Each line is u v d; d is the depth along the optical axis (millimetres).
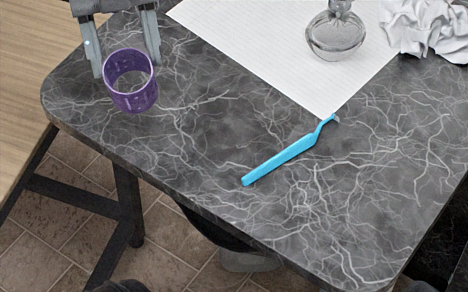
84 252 2198
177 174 1195
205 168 1201
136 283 1225
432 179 1194
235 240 1343
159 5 1370
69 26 1576
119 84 1281
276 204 1170
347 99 1270
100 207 2110
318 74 1295
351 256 1127
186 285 2150
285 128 1240
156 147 1220
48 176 2323
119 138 1228
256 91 1276
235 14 1360
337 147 1223
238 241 1339
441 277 2079
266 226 1151
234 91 1276
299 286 2151
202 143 1224
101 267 2020
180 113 1253
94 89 1276
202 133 1234
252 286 2150
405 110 1260
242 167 1203
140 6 1048
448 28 1308
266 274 2169
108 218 2254
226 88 1279
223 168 1201
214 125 1242
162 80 1286
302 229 1149
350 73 1297
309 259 1125
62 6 1604
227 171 1199
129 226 2081
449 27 1306
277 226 1151
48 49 1546
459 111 1260
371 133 1236
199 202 1171
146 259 2189
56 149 2372
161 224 2245
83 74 1291
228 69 1299
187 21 1351
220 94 1273
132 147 1219
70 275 2161
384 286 1104
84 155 2362
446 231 1920
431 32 1293
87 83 1282
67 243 2211
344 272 1114
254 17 1357
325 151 1219
